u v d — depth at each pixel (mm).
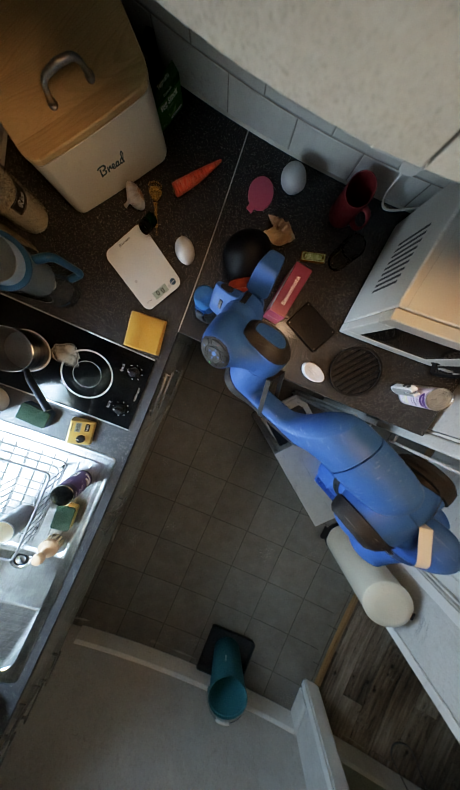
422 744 2268
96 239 826
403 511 401
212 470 1930
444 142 316
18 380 893
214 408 1847
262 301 565
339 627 2138
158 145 738
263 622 2139
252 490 1958
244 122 774
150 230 788
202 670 2165
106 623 2129
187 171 797
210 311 690
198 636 2156
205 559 2053
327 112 328
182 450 1902
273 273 510
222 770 1852
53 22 599
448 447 868
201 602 2111
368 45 273
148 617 2127
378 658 2175
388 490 398
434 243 595
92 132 632
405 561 528
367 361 891
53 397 903
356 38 273
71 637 2057
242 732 2024
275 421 524
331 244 829
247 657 2175
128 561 2050
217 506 1980
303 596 2103
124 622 2130
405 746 2274
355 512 481
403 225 762
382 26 262
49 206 813
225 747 1930
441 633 1486
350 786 2107
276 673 2204
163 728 1871
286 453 1053
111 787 1643
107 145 672
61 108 617
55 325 862
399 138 325
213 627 2109
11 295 854
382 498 404
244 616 2131
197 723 1954
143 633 2147
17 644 1135
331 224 818
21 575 1213
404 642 1624
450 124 302
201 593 2099
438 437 912
